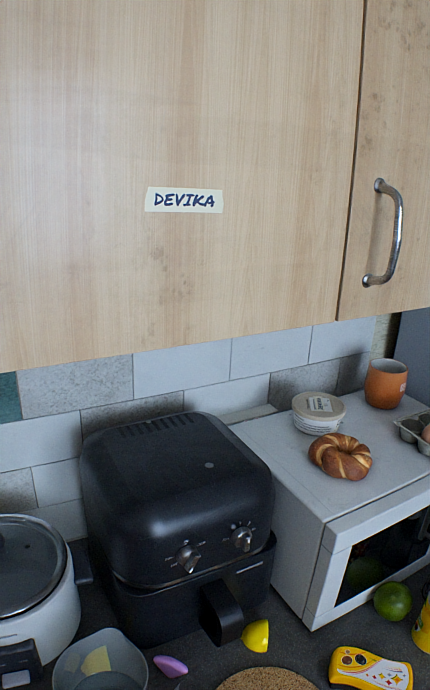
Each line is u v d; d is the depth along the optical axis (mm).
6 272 396
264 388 1003
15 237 390
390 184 578
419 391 1063
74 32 353
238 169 470
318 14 451
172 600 628
